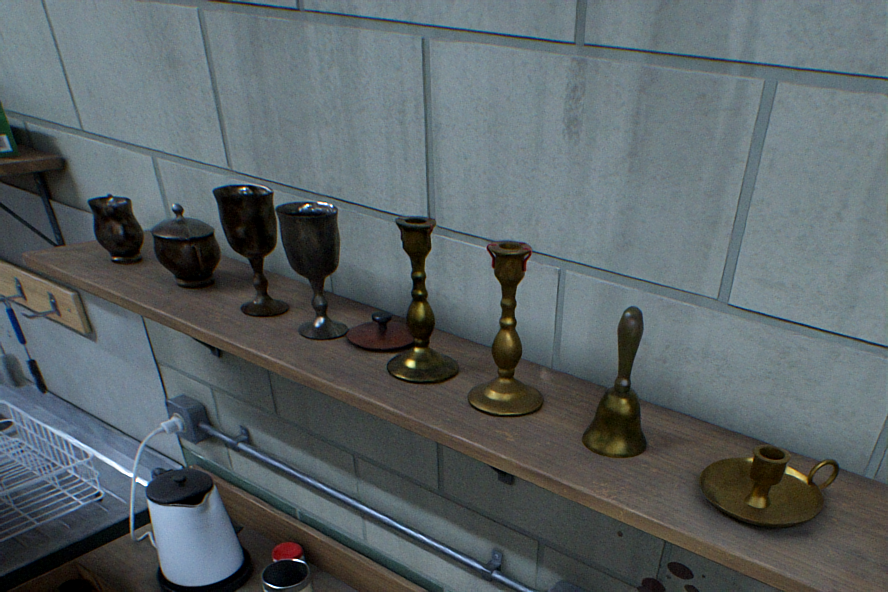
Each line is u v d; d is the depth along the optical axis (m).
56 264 1.109
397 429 1.171
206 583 1.410
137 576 1.468
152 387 1.577
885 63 0.582
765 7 0.609
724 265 0.738
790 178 0.662
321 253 0.878
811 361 0.735
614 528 1.008
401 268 0.992
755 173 0.679
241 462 1.524
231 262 1.166
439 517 1.226
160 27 1.021
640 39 0.676
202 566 1.387
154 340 1.476
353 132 0.920
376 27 0.829
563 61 0.726
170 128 1.119
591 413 0.831
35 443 1.847
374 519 1.343
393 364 0.881
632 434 0.754
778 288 0.717
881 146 0.611
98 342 1.616
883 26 0.571
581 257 0.826
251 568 1.489
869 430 0.737
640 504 0.690
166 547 1.360
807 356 0.735
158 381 1.547
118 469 1.776
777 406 0.781
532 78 0.753
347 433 1.255
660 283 0.787
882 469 0.749
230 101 1.017
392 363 0.884
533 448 0.761
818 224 0.668
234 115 1.026
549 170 0.794
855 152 0.624
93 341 1.628
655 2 0.653
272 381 1.312
